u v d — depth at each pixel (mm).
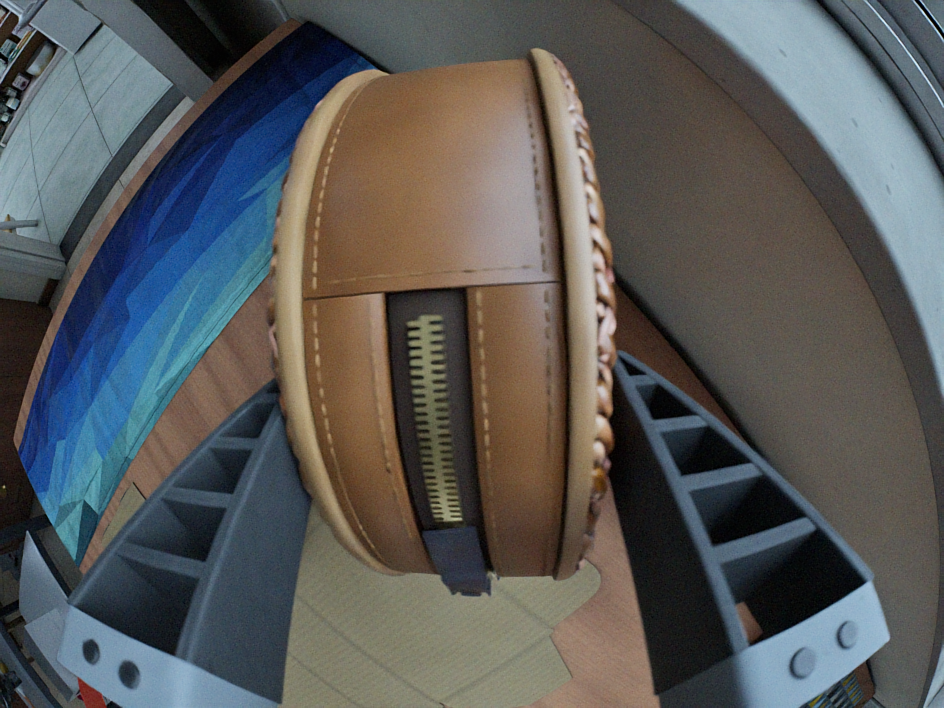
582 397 65
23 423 355
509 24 172
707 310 257
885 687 257
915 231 73
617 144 199
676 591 51
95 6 159
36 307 1049
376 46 312
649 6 86
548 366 67
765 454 334
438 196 69
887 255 76
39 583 910
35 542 929
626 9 94
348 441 74
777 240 150
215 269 343
